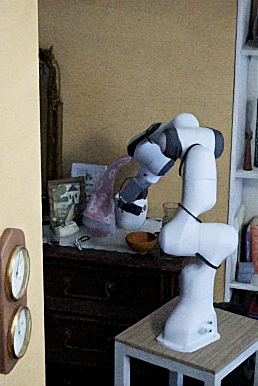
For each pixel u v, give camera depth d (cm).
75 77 406.0
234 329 336.2
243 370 386.0
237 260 423.2
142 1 388.5
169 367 320.6
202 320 325.3
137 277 376.8
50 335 395.1
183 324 323.4
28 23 159.9
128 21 392.6
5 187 156.8
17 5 154.3
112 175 389.6
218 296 421.4
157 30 390.8
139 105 402.8
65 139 416.1
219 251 319.5
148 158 365.5
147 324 339.3
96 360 391.8
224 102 393.2
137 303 381.6
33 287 174.9
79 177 401.4
